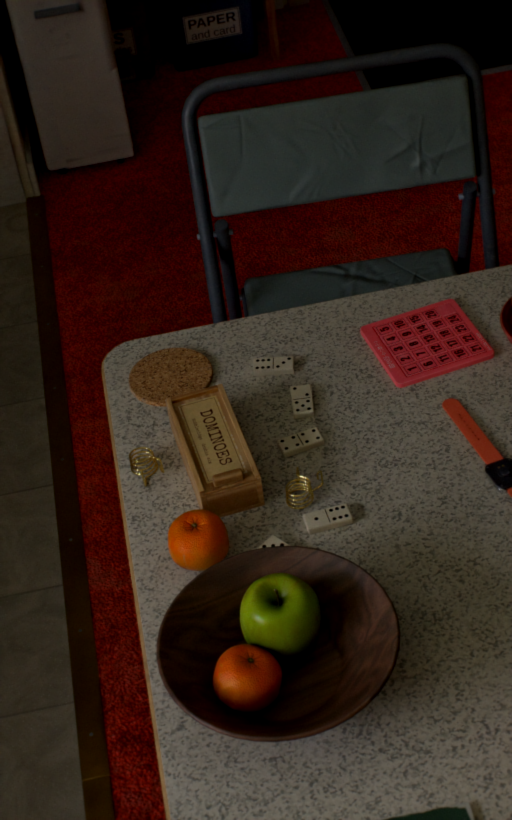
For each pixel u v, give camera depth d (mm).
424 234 3075
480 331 1673
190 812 1241
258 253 3093
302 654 1339
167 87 3675
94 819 2093
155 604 1421
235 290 2243
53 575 2463
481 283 1740
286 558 1370
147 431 1611
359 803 1228
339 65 2042
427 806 1219
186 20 3624
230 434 1530
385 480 1511
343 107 2048
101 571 2459
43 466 2669
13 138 3252
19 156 3285
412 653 1340
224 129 2050
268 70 2045
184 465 1563
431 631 1356
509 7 3772
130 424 1623
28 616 2400
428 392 1605
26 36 3140
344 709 1240
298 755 1271
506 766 1239
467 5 3807
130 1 3785
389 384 1623
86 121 3301
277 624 1285
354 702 1243
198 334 1730
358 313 1724
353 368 1651
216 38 3674
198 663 1318
